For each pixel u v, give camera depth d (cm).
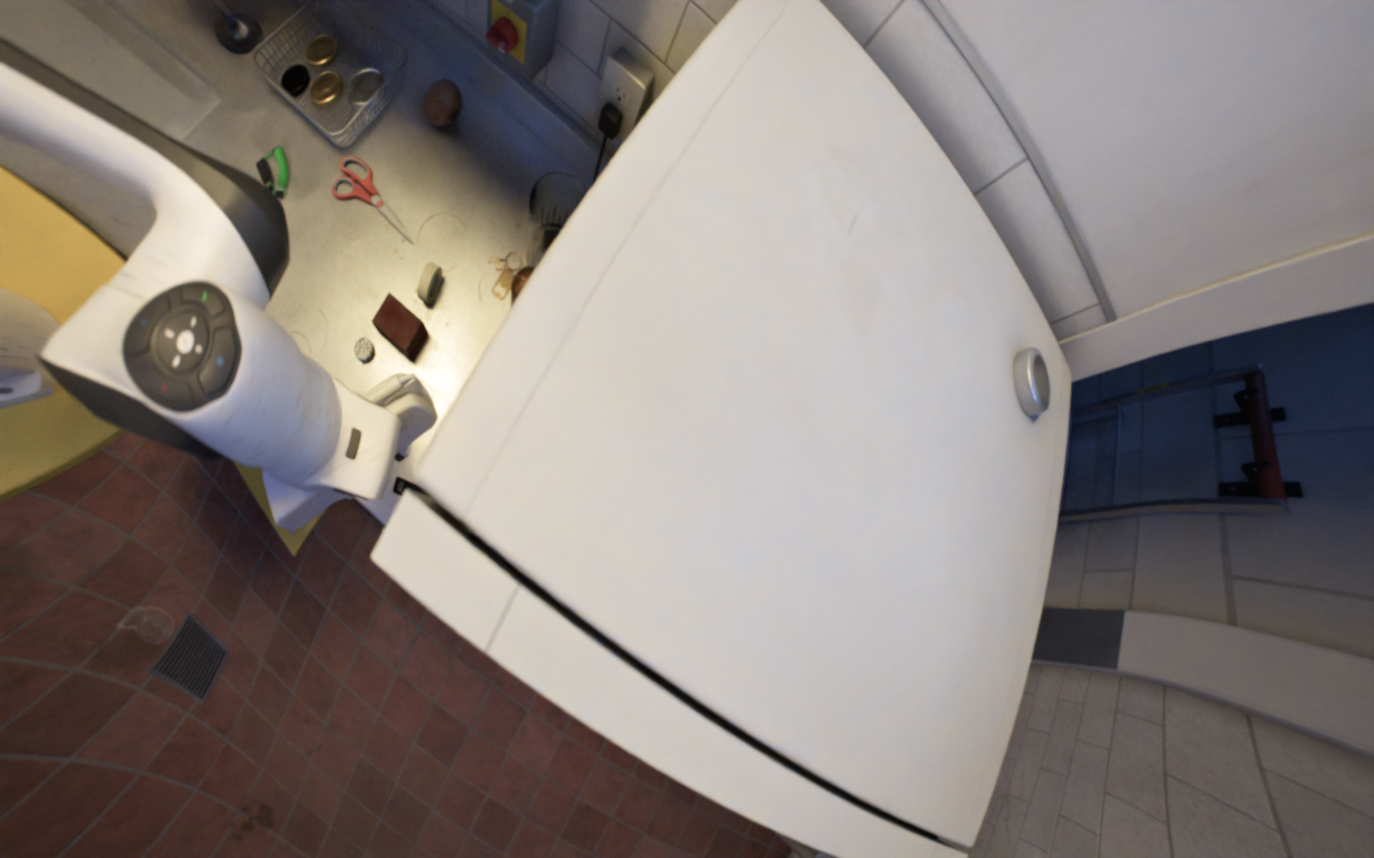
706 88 31.3
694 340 28.3
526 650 22.9
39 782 95.4
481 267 75.3
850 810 28.7
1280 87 25.6
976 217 42.7
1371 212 28.0
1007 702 36.4
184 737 103.5
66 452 46.1
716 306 29.2
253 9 62.6
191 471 113.9
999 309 42.1
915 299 36.6
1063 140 34.4
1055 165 36.7
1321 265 29.7
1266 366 96.9
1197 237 31.6
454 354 72.2
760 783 26.6
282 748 114.9
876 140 37.7
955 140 43.0
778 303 31.0
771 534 28.7
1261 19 24.4
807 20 36.9
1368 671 70.2
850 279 33.9
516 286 67.9
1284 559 81.4
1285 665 73.9
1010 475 39.4
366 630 133.8
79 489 102.3
